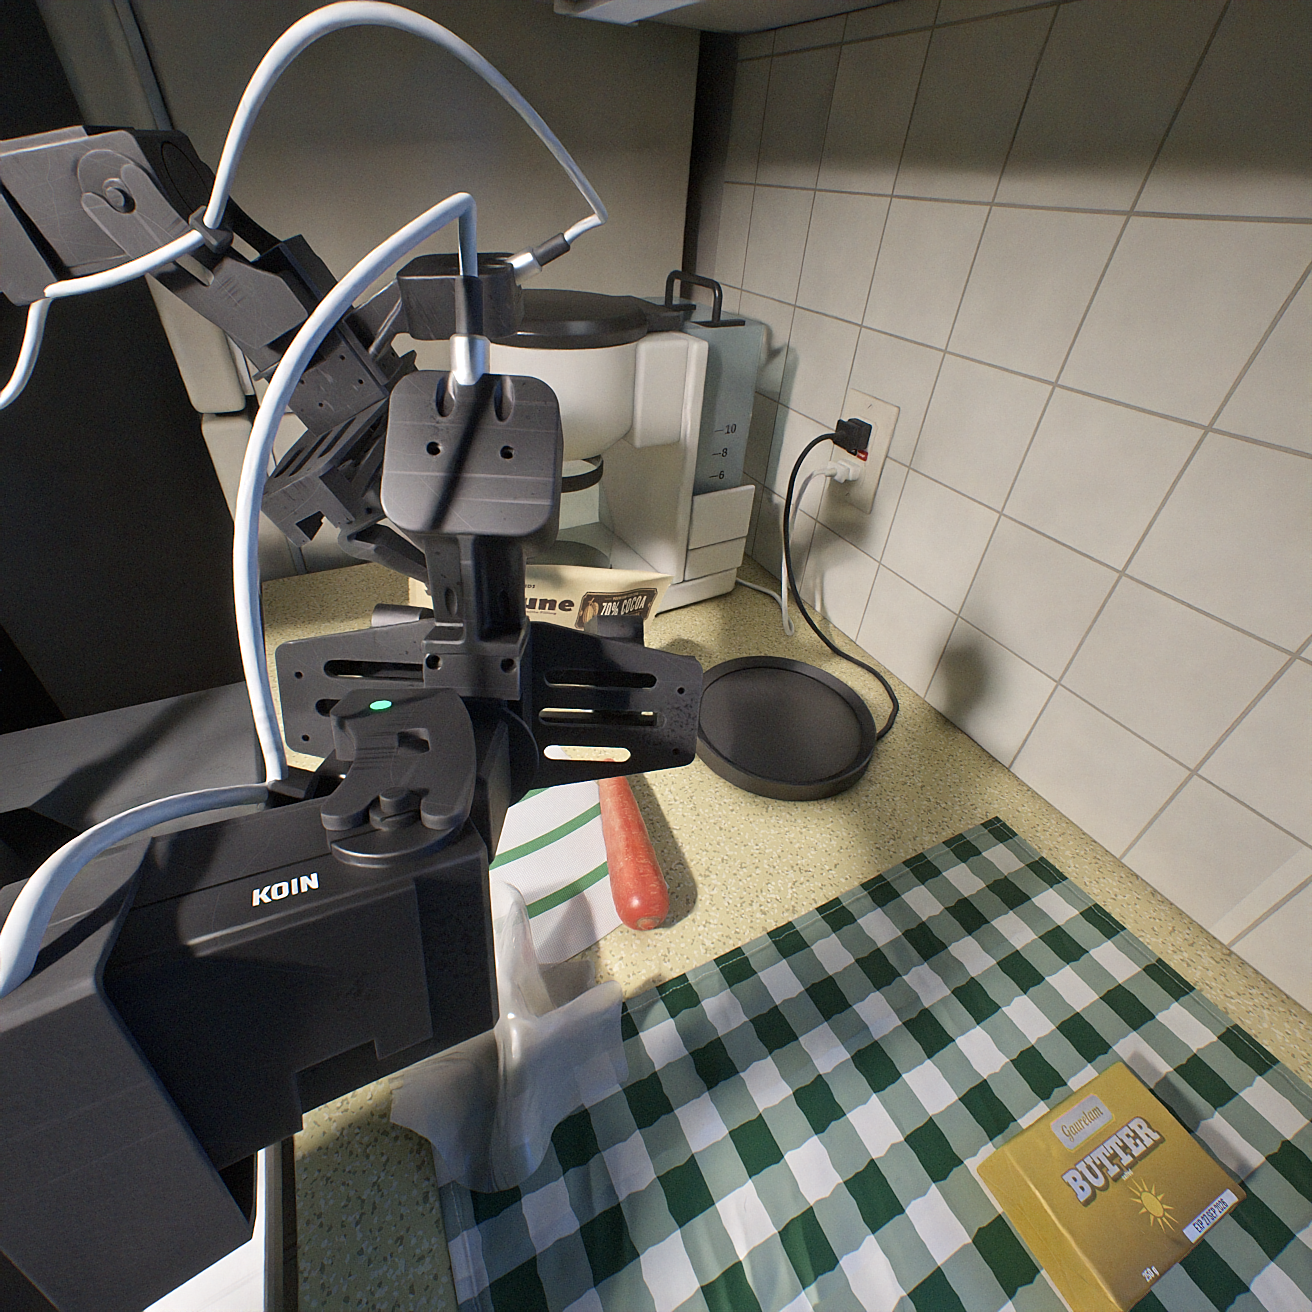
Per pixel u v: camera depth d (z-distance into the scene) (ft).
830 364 2.269
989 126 1.613
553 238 0.892
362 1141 1.164
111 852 0.399
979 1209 1.134
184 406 3.950
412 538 0.602
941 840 1.764
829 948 1.497
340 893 0.363
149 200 0.782
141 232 0.800
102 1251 0.334
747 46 2.278
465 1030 0.431
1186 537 1.433
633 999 1.381
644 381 1.989
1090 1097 1.163
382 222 2.228
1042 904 1.617
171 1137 0.331
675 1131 1.196
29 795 2.038
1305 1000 1.448
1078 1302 1.030
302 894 0.362
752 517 2.908
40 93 3.079
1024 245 1.598
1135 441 1.478
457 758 0.477
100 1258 0.335
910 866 1.688
